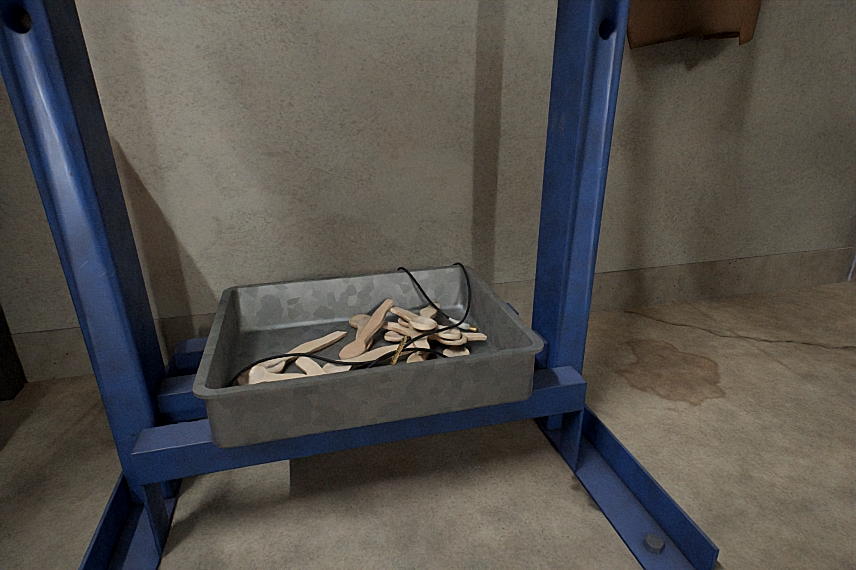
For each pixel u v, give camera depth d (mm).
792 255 1184
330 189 882
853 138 1108
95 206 484
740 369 890
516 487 638
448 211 949
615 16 535
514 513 600
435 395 534
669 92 967
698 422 755
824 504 613
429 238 960
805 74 1023
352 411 516
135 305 553
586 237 625
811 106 1054
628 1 532
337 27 794
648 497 590
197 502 622
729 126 1025
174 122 789
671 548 550
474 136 908
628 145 987
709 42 950
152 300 880
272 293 717
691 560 531
